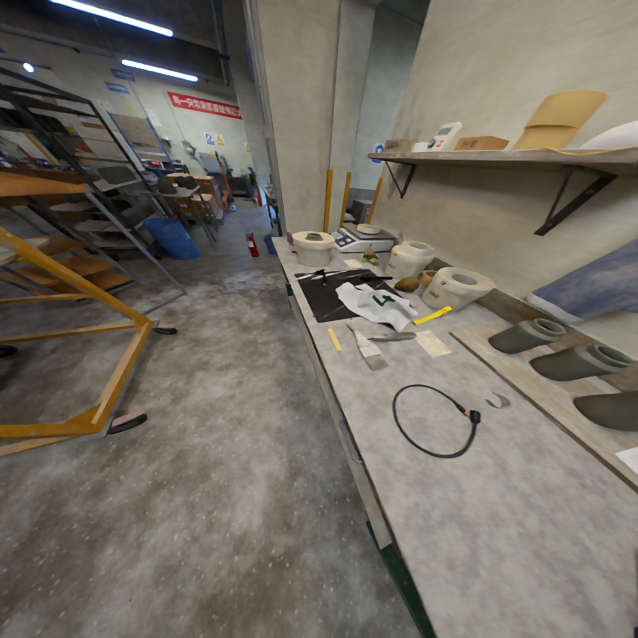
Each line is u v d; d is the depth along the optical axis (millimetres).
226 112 4434
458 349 493
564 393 402
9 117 1311
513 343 445
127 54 3486
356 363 422
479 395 391
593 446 321
